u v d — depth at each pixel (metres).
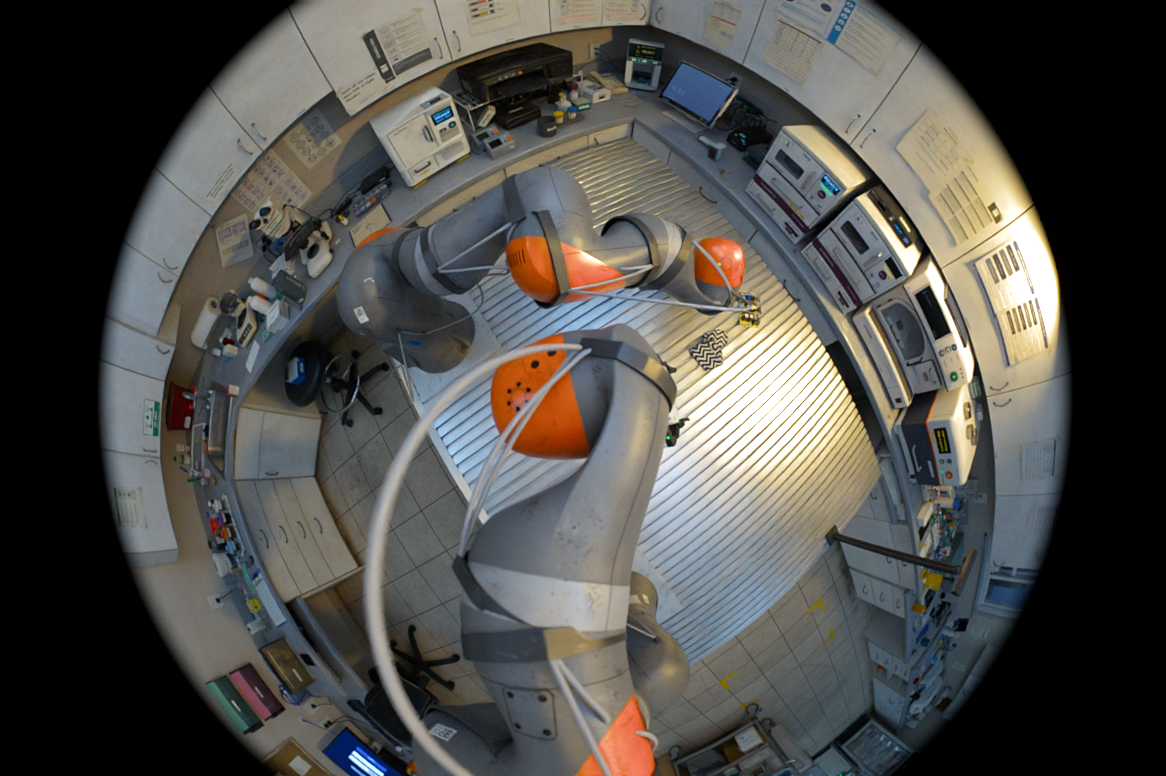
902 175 0.405
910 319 0.762
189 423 0.681
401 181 0.992
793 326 0.915
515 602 0.156
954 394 0.532
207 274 0.556
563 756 0.089
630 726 0.116
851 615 1.483
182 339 0.554
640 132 1.144
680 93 0.913
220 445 0.900
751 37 0.428
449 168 0.994
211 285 0.622
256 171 0.470
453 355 0.827
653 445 0.227
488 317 0.909
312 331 1.609
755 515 0.819
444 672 1.457
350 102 0.478
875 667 1.195
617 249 0.416
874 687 1.108
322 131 0.612
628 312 0.925
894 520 0.913
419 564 1.600
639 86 1.076
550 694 0.120
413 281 0.439
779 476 0.839
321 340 1.742
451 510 1.662
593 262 0.397
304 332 1.547
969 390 0.500
